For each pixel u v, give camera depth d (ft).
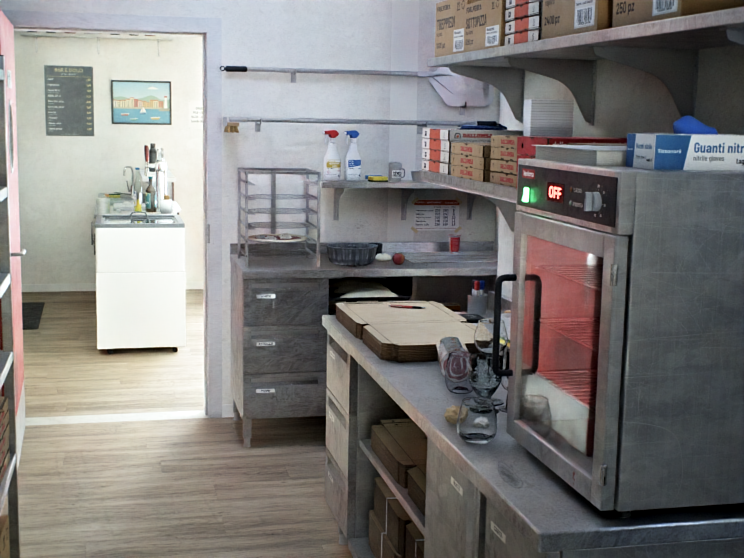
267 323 17.352
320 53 18.914
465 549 8.146
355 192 19.430
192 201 33.093
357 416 12.292
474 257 19.227
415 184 18.839
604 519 6.760
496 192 10.648
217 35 18.438
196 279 33.481
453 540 8.439
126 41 31.955
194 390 21.325
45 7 17.797
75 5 17.896
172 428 18.744
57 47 31.552
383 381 10.339
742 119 8.426
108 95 32.073
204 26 18.368
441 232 19.904
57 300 31.048
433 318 12.382
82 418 19.246
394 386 9.982
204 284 19.304
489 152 11.064
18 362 17.071
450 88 19.436
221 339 19.249
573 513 6.852
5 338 10.776
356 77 19.119
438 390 9.860
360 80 19.143
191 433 18.474
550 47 9.432
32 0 17.736
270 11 18.615
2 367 10.140
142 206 27.196
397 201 19.628
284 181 19.114
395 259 18.034
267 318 17.340
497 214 20.003
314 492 15.711
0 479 9.997
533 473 7.609
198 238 33.304
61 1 17.838
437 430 8.617
